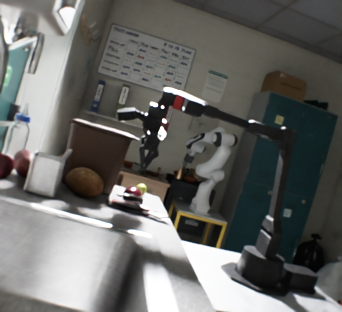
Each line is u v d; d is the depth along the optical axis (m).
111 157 0.979
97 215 0.765
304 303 0.926
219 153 2.886
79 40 2.384
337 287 3.021
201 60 3.656
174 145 3.683
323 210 3.957
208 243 3.806
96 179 0.867
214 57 3.671
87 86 3.530
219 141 2.851
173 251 0.671
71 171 0.906
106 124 3.581
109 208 0.859
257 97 3.618
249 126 0.984
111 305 0.663
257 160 3.339
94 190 0.858
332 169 3.935
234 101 3.731
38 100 2.064
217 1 3.271
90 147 0.966
